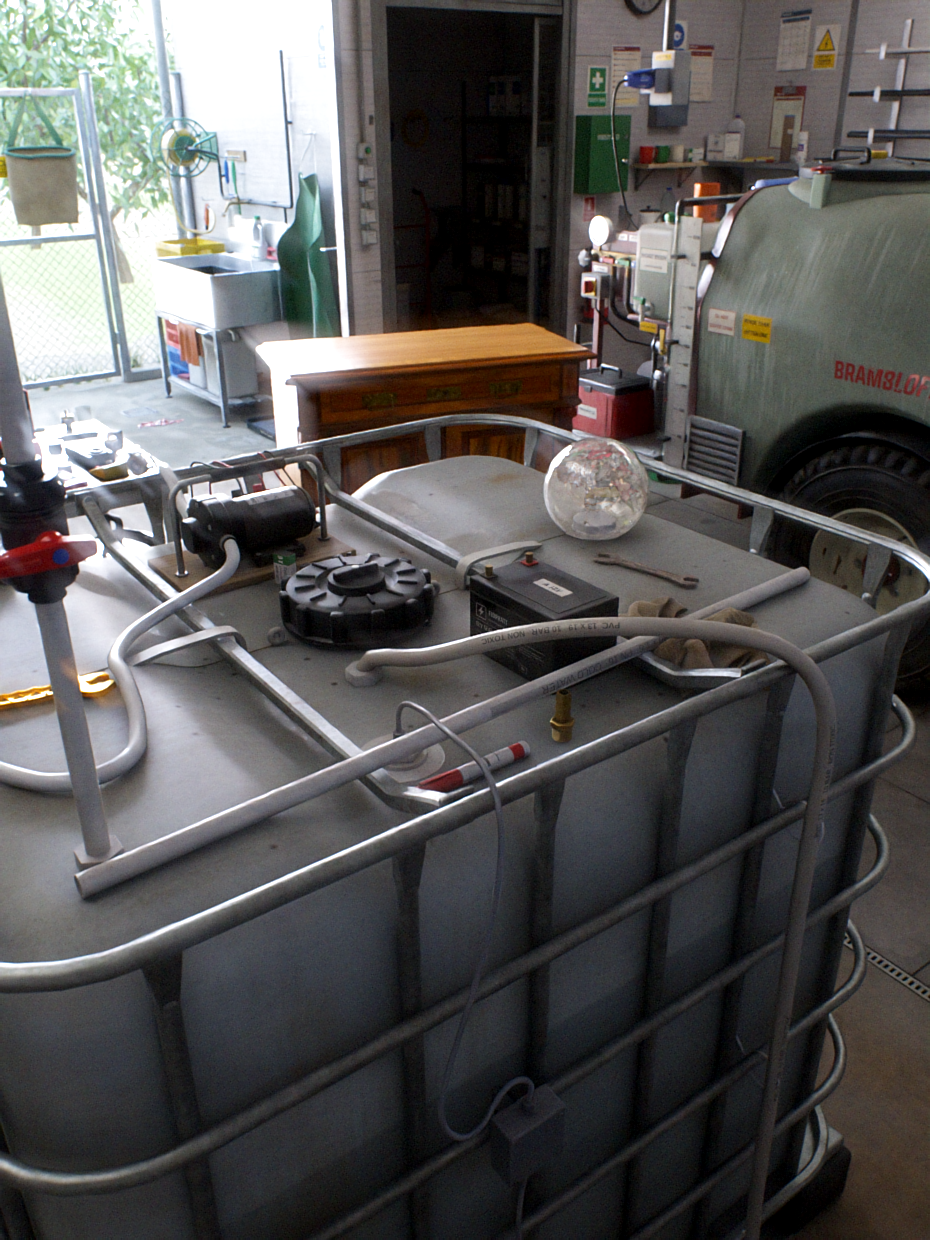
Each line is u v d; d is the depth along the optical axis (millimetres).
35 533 704
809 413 3150
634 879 1090
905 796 2770
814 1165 1626
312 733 1059
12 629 1250
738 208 3313
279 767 1024
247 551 1478
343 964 875
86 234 6633
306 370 3115
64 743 797
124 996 772
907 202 2942
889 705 1247
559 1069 1135
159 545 1589
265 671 1157
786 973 1241
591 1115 1213
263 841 882
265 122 5898
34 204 6328
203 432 5989
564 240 5991
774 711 1106
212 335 5863
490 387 3324
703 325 3374
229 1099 852
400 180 7784
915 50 5227
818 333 3034
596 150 5742
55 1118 800
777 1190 1613
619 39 5731
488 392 3331
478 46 7772
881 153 3170
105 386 7028
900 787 2807
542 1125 1012
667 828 1066
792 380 3161
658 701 1149
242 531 1424
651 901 1054
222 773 974
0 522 712
